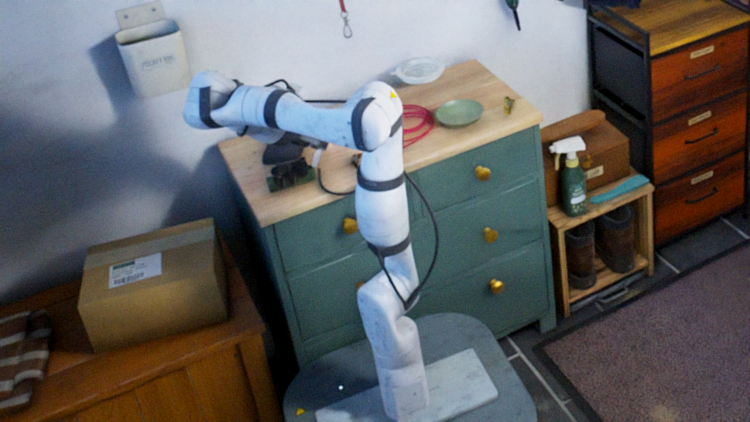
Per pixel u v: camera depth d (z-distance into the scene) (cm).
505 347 247.9
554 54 266.8
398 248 172.4
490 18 250.7
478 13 248.1
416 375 186.7
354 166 207.0
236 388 201.1
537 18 259.1
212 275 191.8
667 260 274.8
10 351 188.6
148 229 220.2
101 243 202.3
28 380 182.9
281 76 224.4
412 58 237.4
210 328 195.5
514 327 244.2
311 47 225.9
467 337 210.7
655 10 264.9
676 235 275.4
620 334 248.8
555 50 266.5
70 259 212.7
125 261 196.3
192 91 165.4
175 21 203.3
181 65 201.3
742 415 223.0
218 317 196.3
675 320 252.2
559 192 249.4
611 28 255.0
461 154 214.7
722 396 228.4
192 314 194.0
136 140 211.1
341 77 233.1
